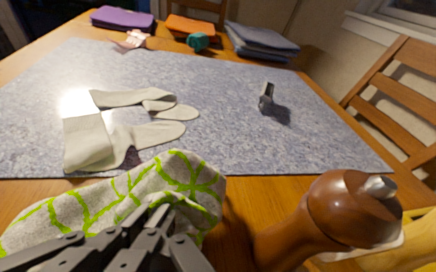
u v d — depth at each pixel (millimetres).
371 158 393
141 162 266
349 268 221
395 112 744
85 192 191
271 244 178
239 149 328
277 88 559
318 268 214
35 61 400
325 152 375
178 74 490
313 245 133
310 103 530
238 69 605
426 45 606
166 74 476
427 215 177
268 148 347
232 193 263
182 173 182
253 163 310
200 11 1286
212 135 340
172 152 183
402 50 665
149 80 436
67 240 93
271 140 366
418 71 677
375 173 364
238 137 352
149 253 84
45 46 456
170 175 177
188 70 521
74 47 478
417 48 627
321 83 1127
